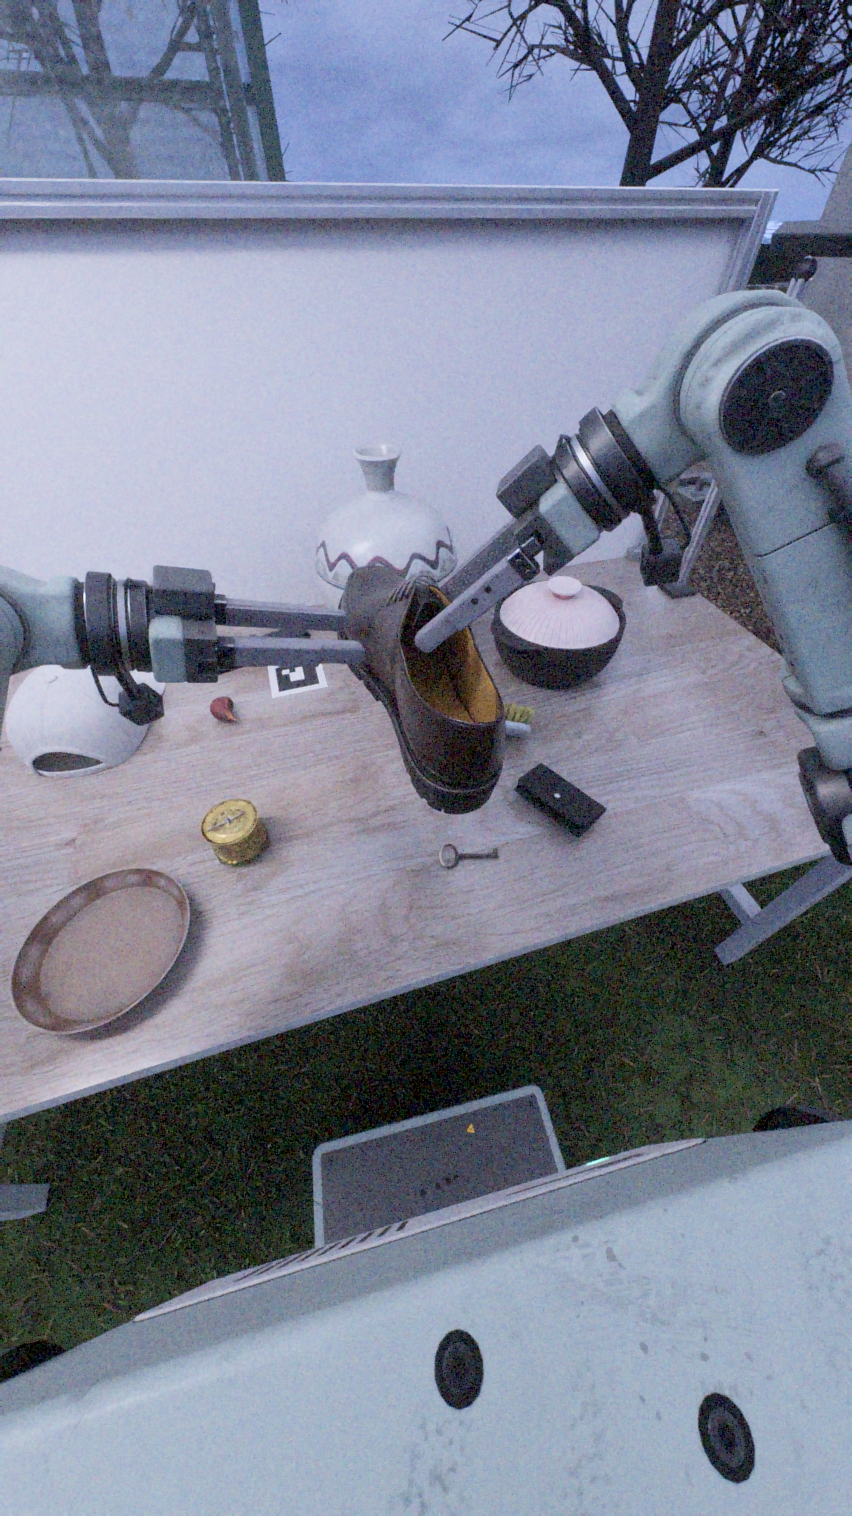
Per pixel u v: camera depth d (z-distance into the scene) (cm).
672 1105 99.9
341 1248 18.9
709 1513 7.8
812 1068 104.2
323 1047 107.4
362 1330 9.1
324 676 86.5
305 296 68.6
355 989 50.5
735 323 20.8
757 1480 8.0
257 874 59.7
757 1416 8.4
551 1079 103.1
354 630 46.7
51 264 59.9
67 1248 86.2
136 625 30.3
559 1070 103.4
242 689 84.1
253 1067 104.9
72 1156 94.9
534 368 83.3
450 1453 8.2
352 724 78.0
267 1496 7.9
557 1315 9.2
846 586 24.3
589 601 77.7
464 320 75.8
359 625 45.8
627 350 85.5
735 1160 12.6
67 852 62.0
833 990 114.5
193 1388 8.6
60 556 82.8
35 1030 48.0
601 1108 99.7
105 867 60.5
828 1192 10.4
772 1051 106.5
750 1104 100.0
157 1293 82.4
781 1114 17.2
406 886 58.5
